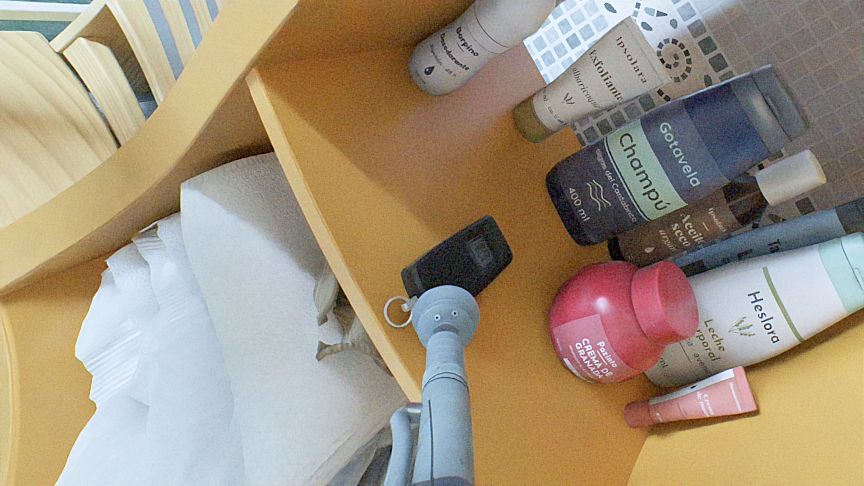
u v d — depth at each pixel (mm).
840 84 453
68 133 688
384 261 259
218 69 265
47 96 699
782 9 467
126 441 394
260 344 304
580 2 554
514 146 398
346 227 252
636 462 311
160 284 372
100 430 392
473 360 267
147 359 381
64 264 401
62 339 408
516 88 443
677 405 312
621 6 534
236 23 251
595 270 318
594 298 297
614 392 338
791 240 378
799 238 375
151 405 376
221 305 304
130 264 388
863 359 289
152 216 389
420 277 257
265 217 341
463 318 220
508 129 404
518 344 299
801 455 250
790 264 330
